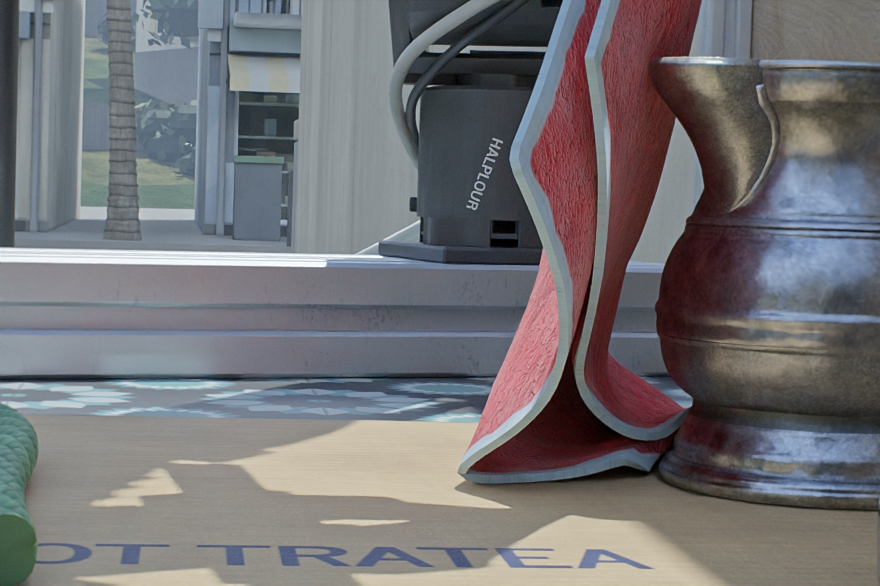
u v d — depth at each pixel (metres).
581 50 0.394
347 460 0.464
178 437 0.496
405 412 0.598
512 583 0.325
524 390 0.420
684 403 0.650
